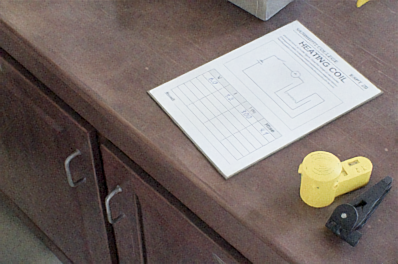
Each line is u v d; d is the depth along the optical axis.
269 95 1.221
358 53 1.288
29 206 1.895
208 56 1.285
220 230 1.181
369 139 1.163
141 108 1.208
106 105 1.215
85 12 1.362
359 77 1.246
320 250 1.034
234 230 1.145
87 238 1.677
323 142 1.159
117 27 1.335
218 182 1.111
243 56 1.280
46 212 1.808
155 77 1.253
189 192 1.191
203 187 1.109
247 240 1.130
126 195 1.360
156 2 1.379
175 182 1.210
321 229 1.056
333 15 1.352
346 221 1.027
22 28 1.335
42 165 1.633
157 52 1.292
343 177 1.075
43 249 2.090
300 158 1.139
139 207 1.362
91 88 1.238
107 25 1.338
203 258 1.258
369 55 1.284
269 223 1.063
